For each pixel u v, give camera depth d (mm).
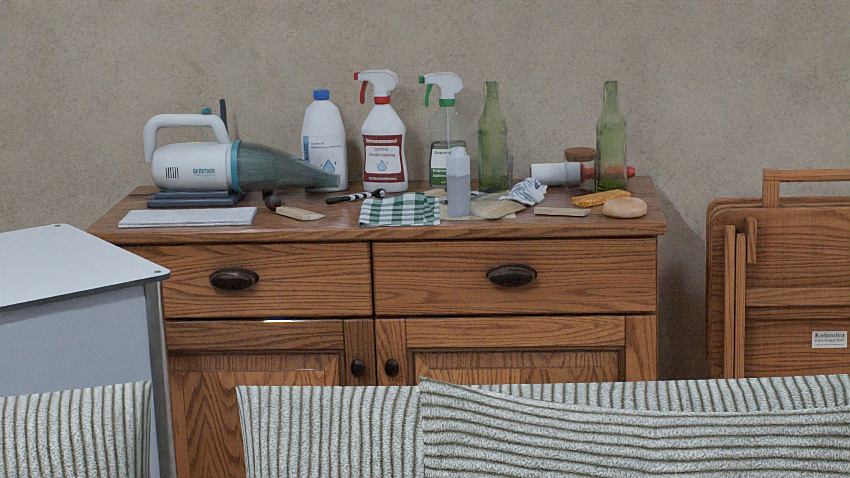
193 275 3029
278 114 3382
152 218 3058
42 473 1737
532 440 1569
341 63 3343
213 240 2992
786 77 3278
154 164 3198
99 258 2508
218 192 3196
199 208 3180
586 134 3341
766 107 3297
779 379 1752
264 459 1766
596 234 2932
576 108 3328
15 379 2305
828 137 3303
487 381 3037
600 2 3269
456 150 2976
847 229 3104
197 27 3348
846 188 3327
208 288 3033
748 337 3174
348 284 3009
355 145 3386
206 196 3199
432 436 1611
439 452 1602
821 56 3262
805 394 1714
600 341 2999
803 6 3239
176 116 3200
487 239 2968
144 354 2420
